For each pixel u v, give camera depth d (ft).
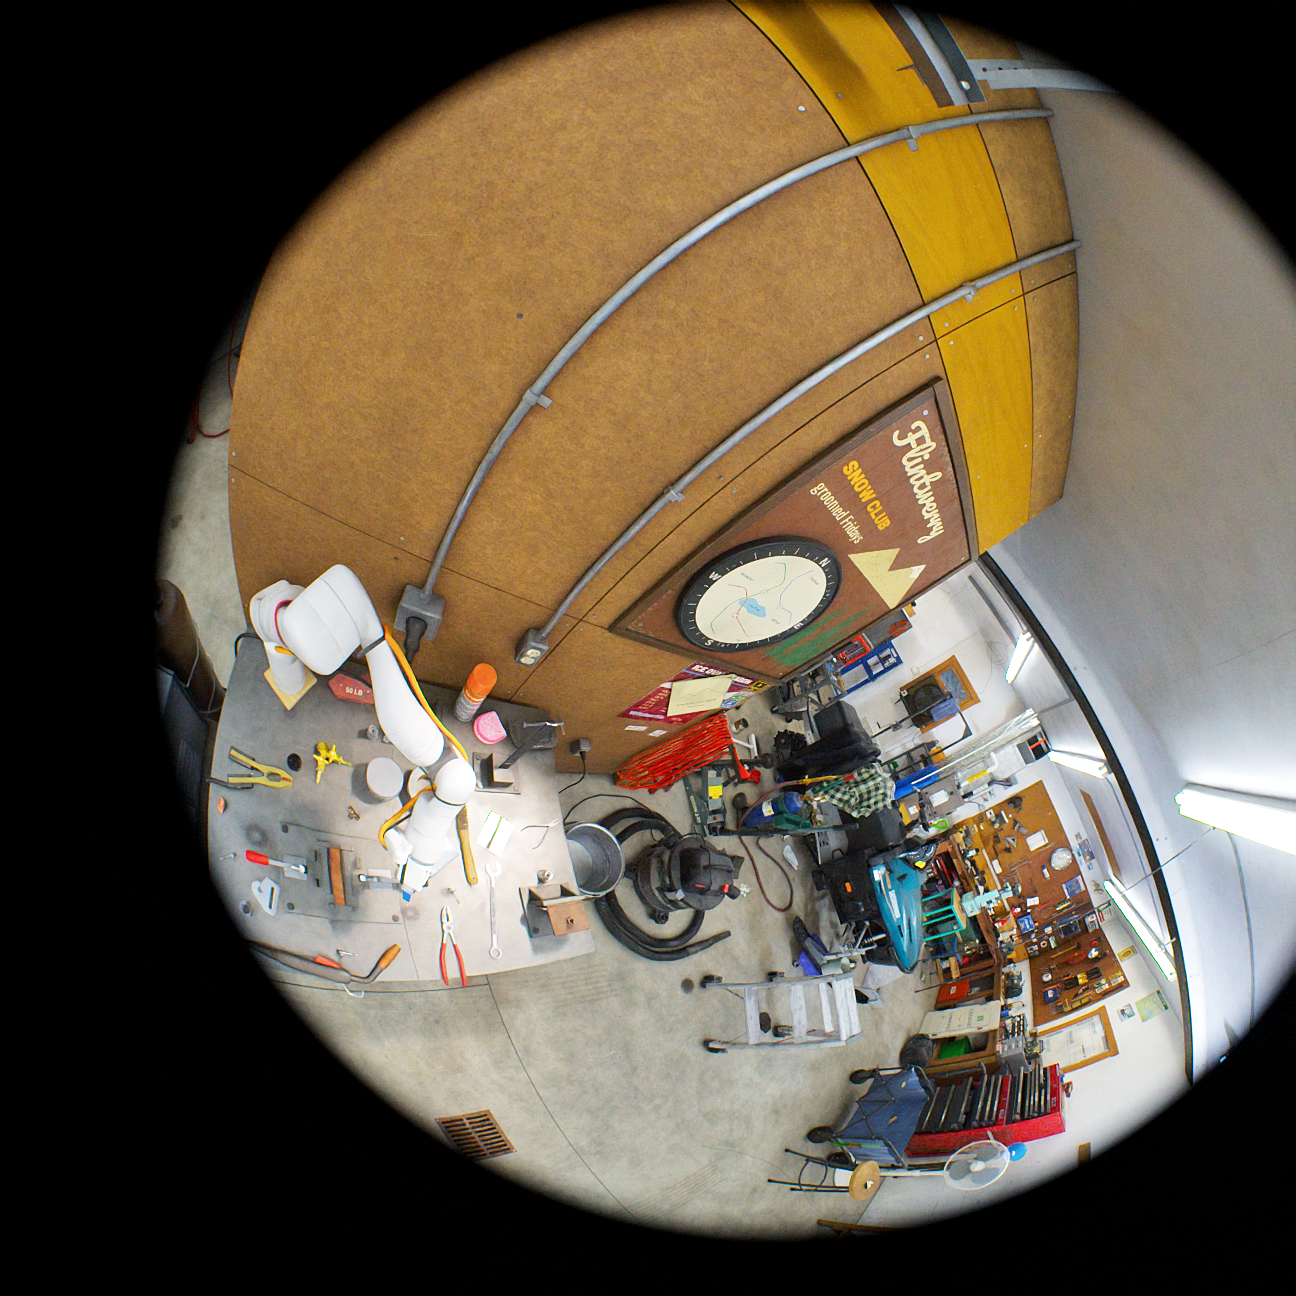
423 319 0.694
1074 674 5.521
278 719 0.833
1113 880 8.246
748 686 4.859
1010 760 13.645
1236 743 1.628
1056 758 11.371
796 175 0.754
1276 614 0.962
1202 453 1.234
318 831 0.801
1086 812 10.192
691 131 0.514
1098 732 5.132
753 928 6.476
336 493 0.942
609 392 1.426
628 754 5.661
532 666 2.875
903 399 1.972
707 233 0.926
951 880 13.022
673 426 1.715
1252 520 0.997
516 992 2.320
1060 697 8.408
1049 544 4.821
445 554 1.595
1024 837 13.087
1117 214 0.566
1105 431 2.198
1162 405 1.376
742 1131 2.037
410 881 0.931
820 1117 2.876
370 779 1.313
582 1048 2.237
